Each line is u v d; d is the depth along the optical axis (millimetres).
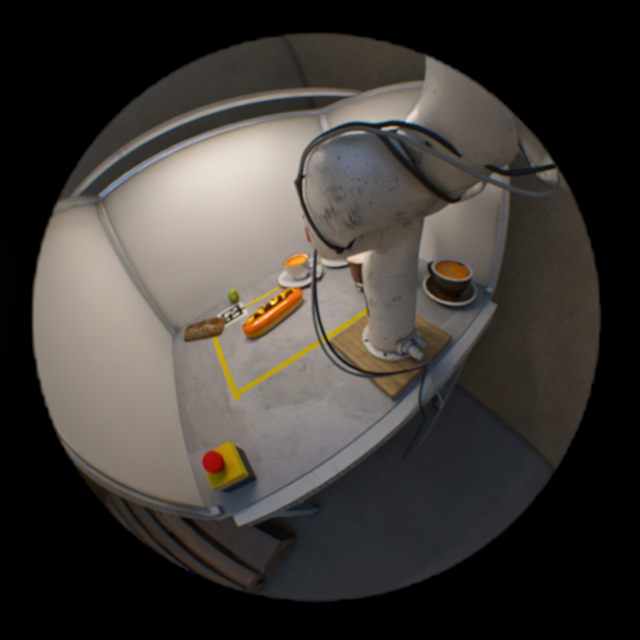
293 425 376
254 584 307
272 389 449
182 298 689
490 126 56
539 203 300
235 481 273
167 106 425
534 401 552
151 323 565
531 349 530
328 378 439
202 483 301
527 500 300
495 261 429
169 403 423
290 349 525
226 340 609
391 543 526
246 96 304
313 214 198
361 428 343
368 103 436
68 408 111
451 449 788
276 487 289
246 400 440
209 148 495
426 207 159
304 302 654
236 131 506
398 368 396
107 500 457
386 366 407
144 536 350
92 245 315
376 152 125
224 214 641
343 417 368
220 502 271
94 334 252
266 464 325
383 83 426
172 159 448
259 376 483
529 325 514
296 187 199
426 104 78
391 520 622
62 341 149
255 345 565
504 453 640
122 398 259
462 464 709
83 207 260
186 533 496
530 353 539
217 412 428
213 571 317
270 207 716
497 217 373
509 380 676
